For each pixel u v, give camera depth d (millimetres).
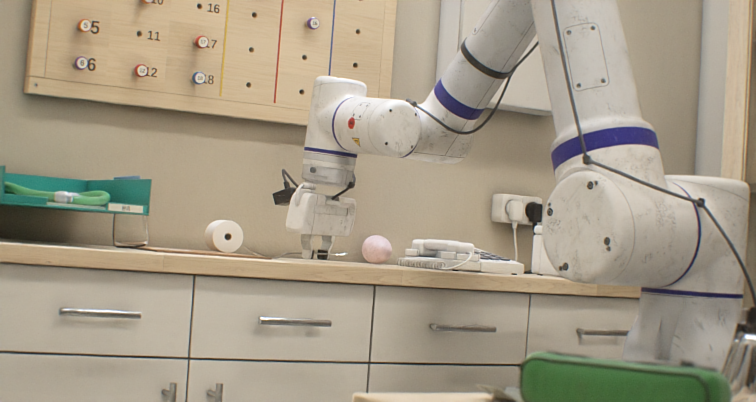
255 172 2699
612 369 1126
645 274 1876
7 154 2435
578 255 1857
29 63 2429
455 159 2484
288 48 2697
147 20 2540
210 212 2649
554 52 1958
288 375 2307
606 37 1940
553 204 1904
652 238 1842
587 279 1847
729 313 1953
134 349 2161
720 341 1929
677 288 1949
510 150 3025
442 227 2933
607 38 1940
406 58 2880
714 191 1945
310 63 2724
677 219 1878
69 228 2499
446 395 1291
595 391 1127
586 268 1843
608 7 1963
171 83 2568
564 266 1876
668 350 1951
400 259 2717
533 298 2577
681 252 1887
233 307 2252
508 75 2376
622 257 1820
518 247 3040
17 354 2059
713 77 3289
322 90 2454
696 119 3325
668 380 1088
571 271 1866
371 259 2758
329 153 2447
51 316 2088
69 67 2461
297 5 2706
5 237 2435
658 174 1886
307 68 2720
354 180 2497
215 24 2614
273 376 2292
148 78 2543
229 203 2670
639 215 1827
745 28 2710
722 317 1946
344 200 2517
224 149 2663
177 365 2200
